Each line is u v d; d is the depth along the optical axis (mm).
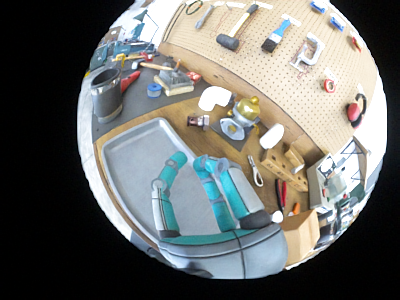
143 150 131
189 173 160
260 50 347
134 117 159
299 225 65
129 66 251
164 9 366
